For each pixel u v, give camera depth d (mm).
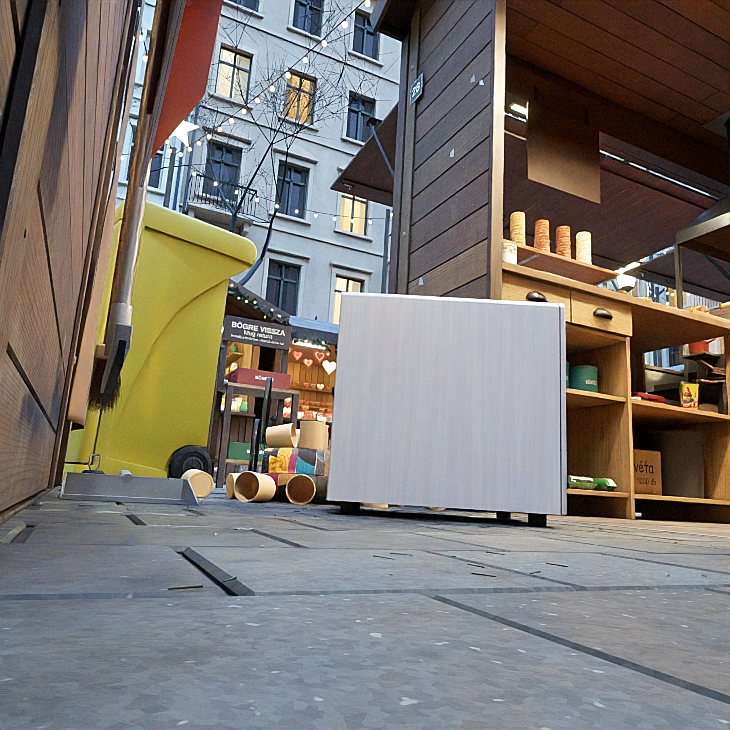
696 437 2633
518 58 3133
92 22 724
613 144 3395
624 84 3275
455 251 2253
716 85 3238
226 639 188
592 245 4560
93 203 1513
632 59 3088
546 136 3059
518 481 1138
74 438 2491
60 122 553
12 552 352
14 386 520
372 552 483
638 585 385
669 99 3372
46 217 559
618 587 375
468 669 172
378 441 1157
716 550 775
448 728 127
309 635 200
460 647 197
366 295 1221
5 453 530
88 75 784
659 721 140
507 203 4014
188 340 2793
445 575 374
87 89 802
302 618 225
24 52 317
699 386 2872
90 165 1138
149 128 614
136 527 585
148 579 289
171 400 2705
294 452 1743
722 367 3096
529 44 3030
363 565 398
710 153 3719
